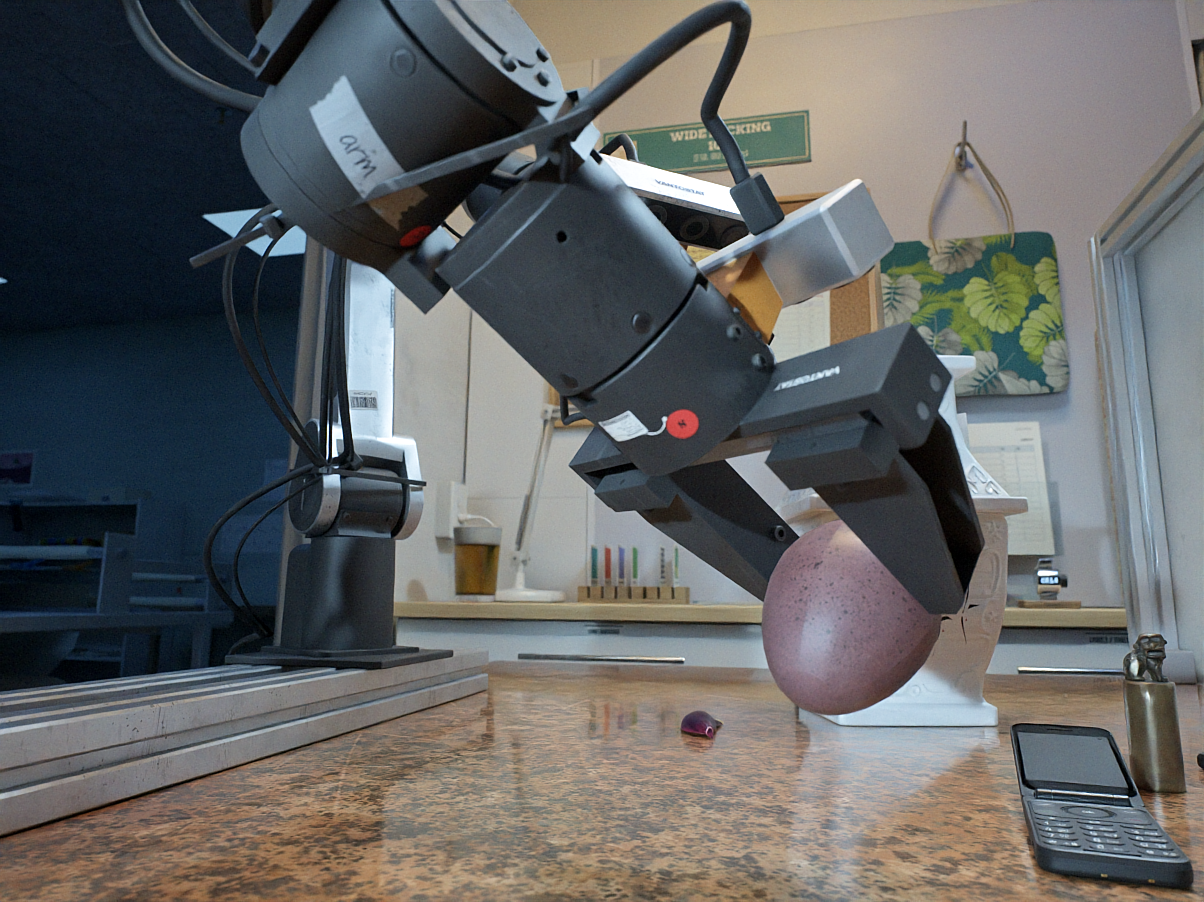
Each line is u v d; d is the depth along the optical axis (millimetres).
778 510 696
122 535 2979
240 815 338
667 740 529
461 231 1982
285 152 208
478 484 1930
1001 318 1681
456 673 739
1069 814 319
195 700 402
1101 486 1632
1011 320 1677
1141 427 995
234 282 5161
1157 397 988
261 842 302
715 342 232
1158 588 961
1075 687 864
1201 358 885
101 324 5972
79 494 5746
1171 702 397
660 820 339
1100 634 1255
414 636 1503
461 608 1478
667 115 1993
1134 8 1787
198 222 4323
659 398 231
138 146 3581
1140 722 400
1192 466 917
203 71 3061
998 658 1281
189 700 398
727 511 302
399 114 196
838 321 1799
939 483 245
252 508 5414
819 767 448
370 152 202
